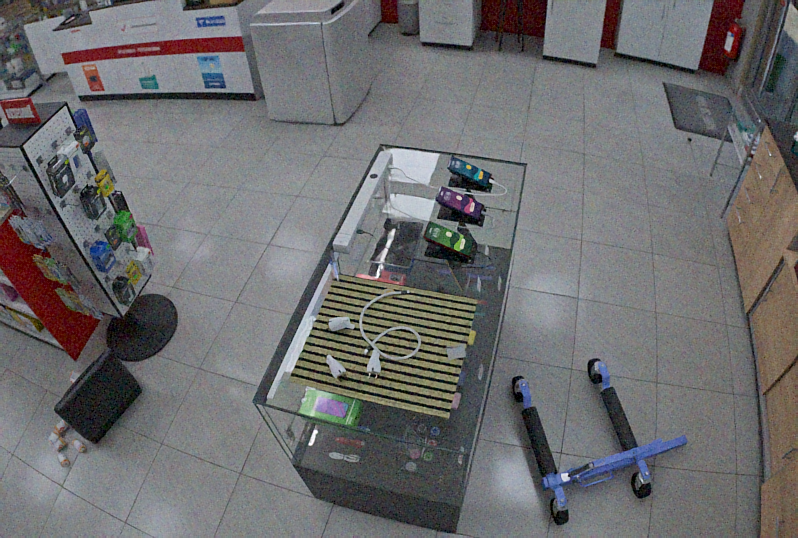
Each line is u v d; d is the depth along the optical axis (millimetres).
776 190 2270
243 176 3581
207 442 2275
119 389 2223
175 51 4038
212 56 4011
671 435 2187
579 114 3963
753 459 2040
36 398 2406
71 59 4319
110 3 3749
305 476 1821
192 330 2711
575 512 1998
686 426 2208
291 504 2080
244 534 1982
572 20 4176
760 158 2512
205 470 2180
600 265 2903
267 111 4161
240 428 2326
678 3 4009
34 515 1947
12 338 2687
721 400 2275
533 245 3024
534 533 1954
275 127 3983
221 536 1971
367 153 3675
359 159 3632
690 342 2520
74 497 2040
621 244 3005
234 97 4319
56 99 4936
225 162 3712
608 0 4449
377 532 1994
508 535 1957
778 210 2238
